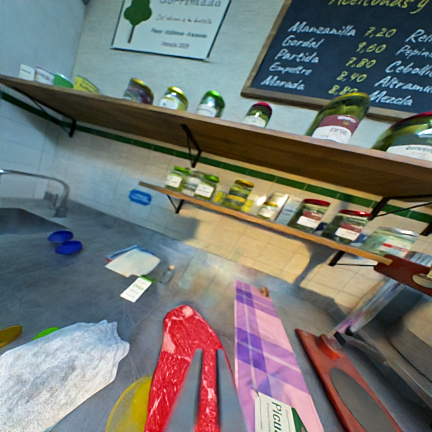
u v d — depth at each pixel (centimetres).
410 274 27.4
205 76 57.5
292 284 59.4
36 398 14.9
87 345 21.0
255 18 51.3
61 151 78.4
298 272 59.5
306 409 24.0
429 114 32.7
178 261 60.2
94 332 23.3
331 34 46.2
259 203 59.2
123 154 70.2
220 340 31.5
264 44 49.8
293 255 59.0
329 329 46.4
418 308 40.9
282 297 57.0
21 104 61.9
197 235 67.3
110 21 63.0
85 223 69.2
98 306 30.7
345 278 55.9
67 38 64.0
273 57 50.5
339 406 25.0
